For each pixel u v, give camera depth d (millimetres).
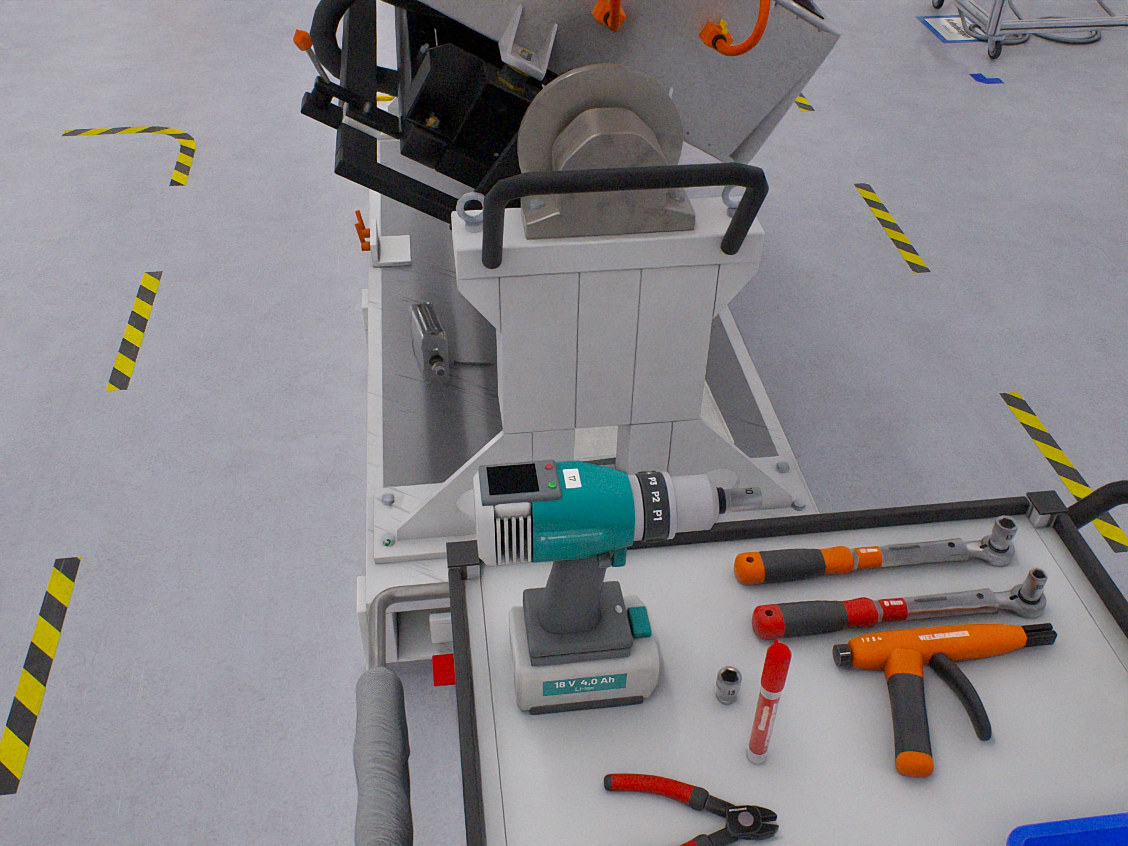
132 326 2797
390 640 1821
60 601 2094
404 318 2373
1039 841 809
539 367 1645
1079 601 1020
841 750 894
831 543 1074
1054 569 1051
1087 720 919
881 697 934
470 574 1028
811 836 835
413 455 2030
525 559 813
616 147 1440
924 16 4620
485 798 856
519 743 894
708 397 2173
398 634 1897
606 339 1628
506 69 1646
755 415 2134
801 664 960
